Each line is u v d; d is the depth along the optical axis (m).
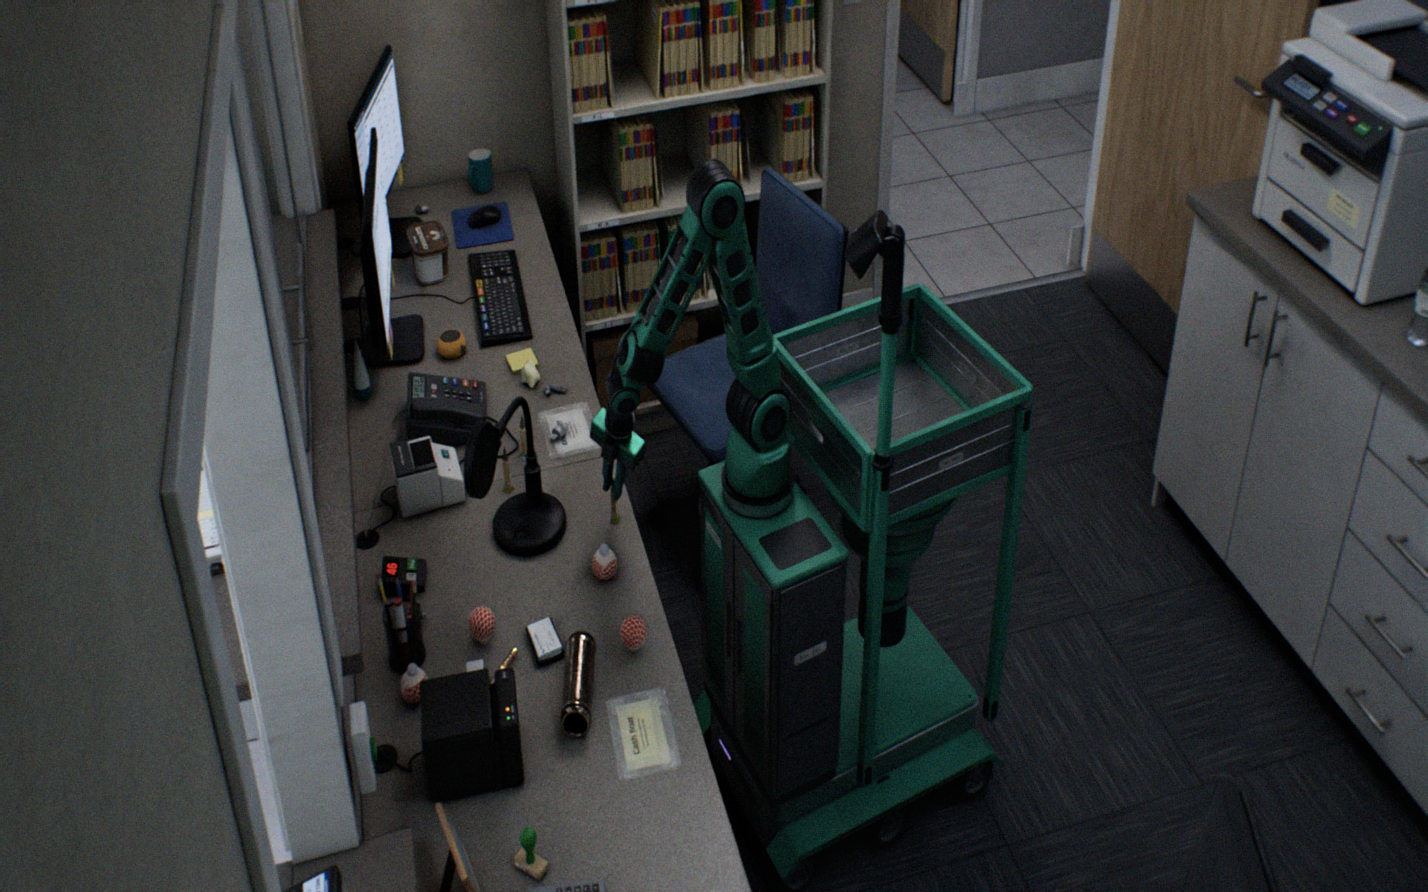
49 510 0.687
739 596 3.049
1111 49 5.024
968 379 3.161
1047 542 4.196
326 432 2.822
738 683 3.172
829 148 4.783
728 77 4.211
